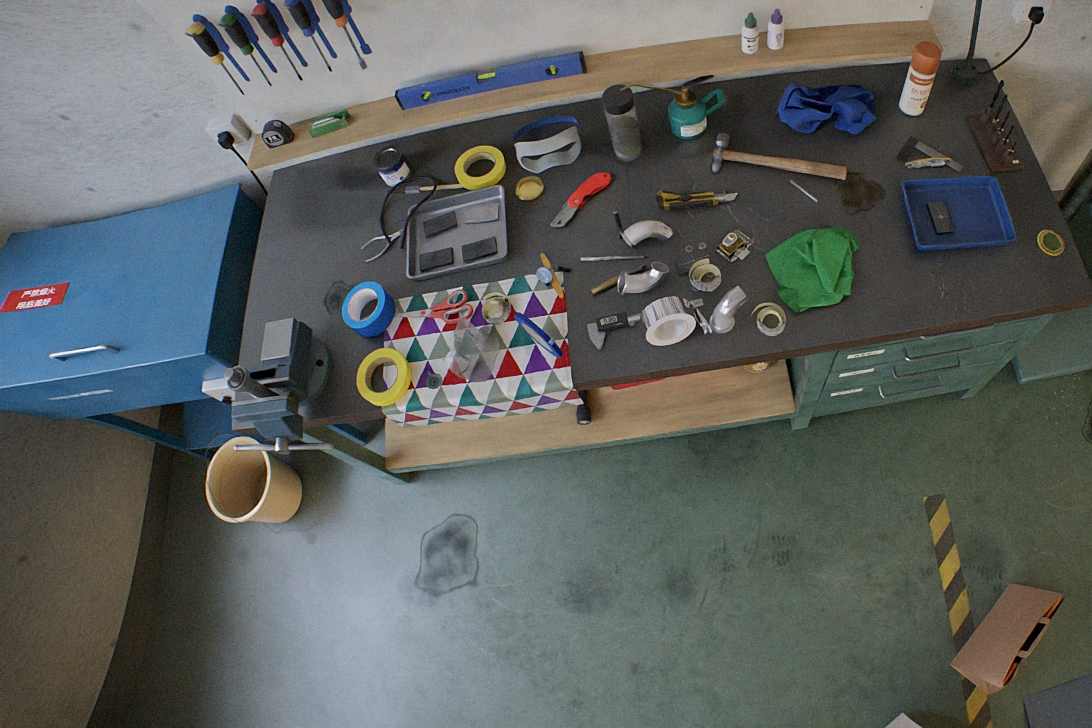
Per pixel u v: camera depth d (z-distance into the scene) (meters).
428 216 1.490
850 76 1.645
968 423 2.127
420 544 1.986
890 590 1.914
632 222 1.470
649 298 1.391
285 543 1.972
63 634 1.604
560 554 1.978
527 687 1.803
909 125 1.575
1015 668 1.584
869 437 2.118
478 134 1.592
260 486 2.038
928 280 1.397
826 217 1.466
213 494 1.804
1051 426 2.111
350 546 1.977
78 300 1.379
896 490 2.043
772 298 1.386
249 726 1.710
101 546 1.729
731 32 1.480
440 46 1.350
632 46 1.471
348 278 1.429
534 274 1.420
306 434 1.498
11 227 1.531
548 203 1.497
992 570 1.924
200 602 1.871
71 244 1.456
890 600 1.901
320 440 1.560
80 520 1.682
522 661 1.837
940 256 1.421
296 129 1.422
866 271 1.408
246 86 1.285
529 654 1.847
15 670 1.515
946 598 1.894
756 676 1.818
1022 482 2.037
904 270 1.408
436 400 1.300
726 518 2.021
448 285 1.414
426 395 1.306
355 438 2.054
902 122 1.579
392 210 1.504
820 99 1.584
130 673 1.749
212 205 1.489
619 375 1.322
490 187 1.478
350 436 2.029
